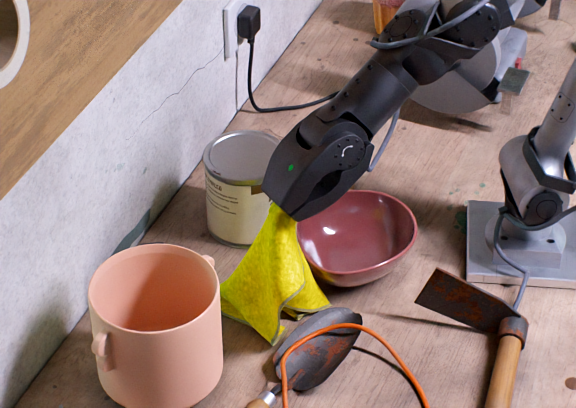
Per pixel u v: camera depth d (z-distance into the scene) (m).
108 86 1.648
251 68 2.014
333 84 2.125
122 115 1.705
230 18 1.929
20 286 1.566
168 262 1.621
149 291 1.651
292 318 1.729
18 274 1.554
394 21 1.590
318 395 1.629
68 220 1.639
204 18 1.868
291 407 1.615
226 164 1.781
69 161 1.602
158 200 1.882
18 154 1.450
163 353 1.517
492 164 1.968
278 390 1.598
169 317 1.681
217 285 1.552
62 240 1.637
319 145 1.559
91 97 1.575
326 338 1.687
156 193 1.869
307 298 1.707
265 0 2.071
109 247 1.770
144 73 1.734
